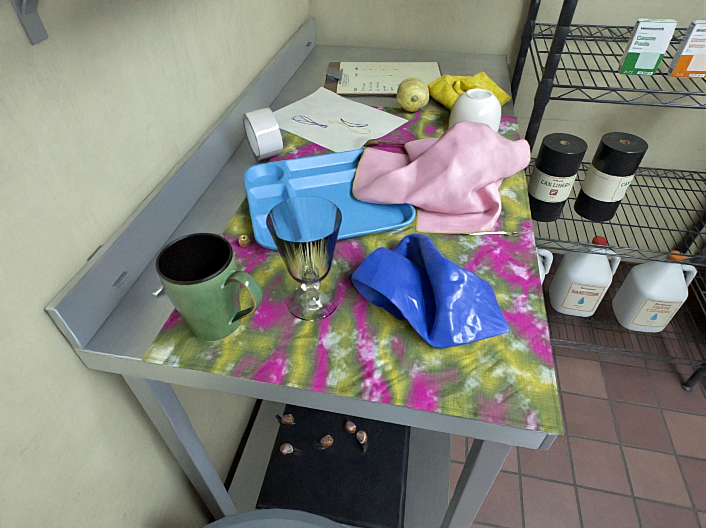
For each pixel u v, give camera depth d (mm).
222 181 865
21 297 502
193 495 1007
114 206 630
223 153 895
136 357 573
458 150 751
